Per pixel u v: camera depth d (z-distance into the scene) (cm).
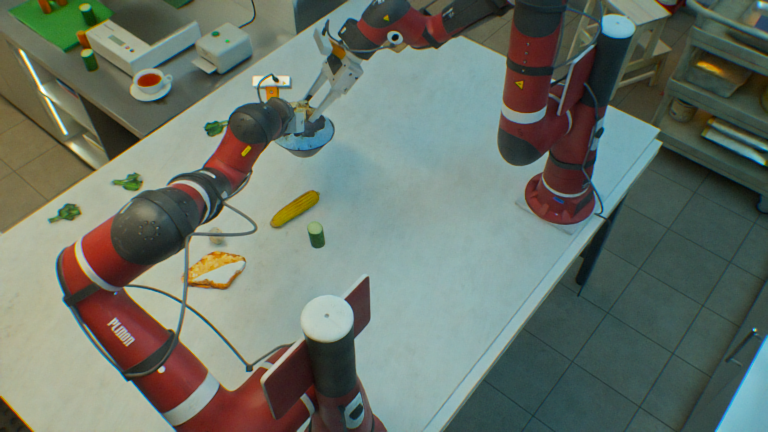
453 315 171.4
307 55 238.4
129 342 104.3
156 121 226.3
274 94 151.4
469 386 159.5
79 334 167.4
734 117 288.6
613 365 262.8
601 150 209.2
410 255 183.3
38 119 318.9
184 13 249.6
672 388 256.9
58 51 250.0
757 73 305.0
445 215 192.3
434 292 175.8
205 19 263.2
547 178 184.6
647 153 208.9
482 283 177.6
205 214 112.8
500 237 187.3
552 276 179.5
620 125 216.4
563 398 254.1
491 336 167.6
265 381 98.9
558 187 182.7
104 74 241.7
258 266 180.7
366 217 191.6
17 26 259.7
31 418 153.6
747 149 305.7
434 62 236.3
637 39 331.4
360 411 122.3
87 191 197.3
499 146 163.6
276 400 105.2
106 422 153.1
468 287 176.8
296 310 172.1
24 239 186.0
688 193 319.8
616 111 220.6
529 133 154.9
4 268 179.8
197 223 106.9
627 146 210.3
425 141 211.3
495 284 177.4
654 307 279.6
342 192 197.6
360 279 110.0
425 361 163.2
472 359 163.6
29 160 331.1
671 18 409.6
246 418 112.7
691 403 253.1
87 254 99.5
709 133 313.1
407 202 195.3
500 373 260.4
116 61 240.3
